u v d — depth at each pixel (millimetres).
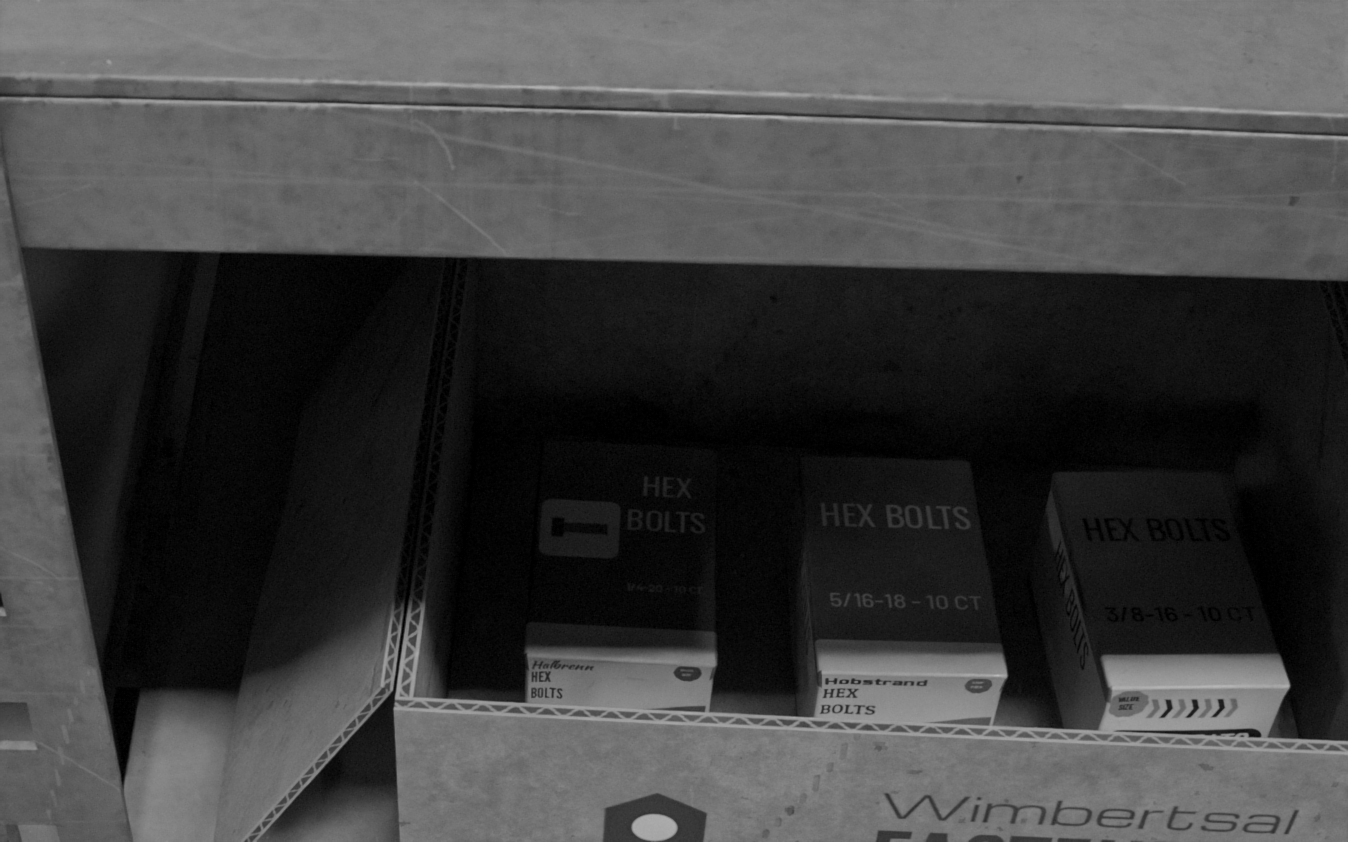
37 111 303
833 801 520
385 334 644
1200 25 327
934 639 584
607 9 319
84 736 395
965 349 679
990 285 662
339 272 770
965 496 626
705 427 704
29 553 361
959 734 504
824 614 589
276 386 724
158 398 722
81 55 303
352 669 531
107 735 395
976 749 506
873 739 504
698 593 591
